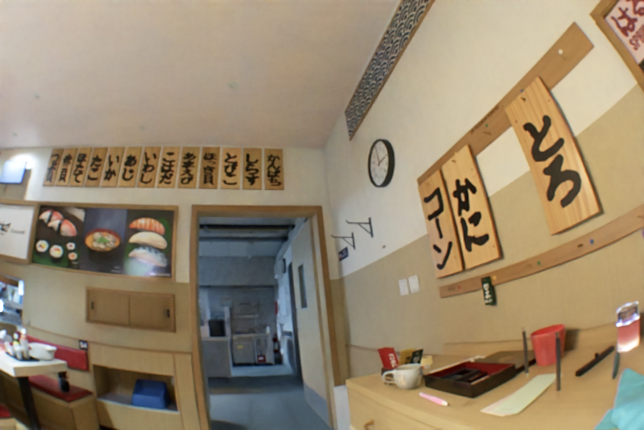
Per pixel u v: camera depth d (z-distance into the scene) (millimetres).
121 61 1659
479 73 995
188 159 2669
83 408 1253
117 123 2254
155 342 1932
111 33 1417
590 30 480
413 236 1481
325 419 2264
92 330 1774
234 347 5955
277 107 2450
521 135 787
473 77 1031
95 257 2038
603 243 498
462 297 1080
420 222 1425
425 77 1363
